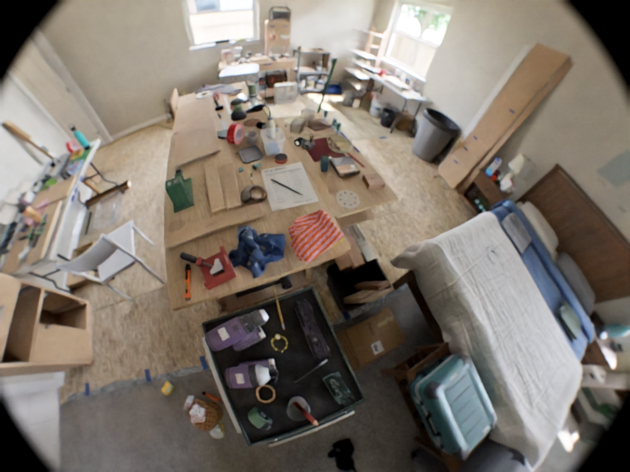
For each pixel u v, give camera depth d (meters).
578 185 1.099
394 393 1.259
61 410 0.761
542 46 0.927
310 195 0.970
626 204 0.793
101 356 1.057
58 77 1.292
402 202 2.204
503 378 0.740
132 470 0.707
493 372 0.779
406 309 1.616
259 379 0.434
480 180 1.919
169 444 0.866
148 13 1.378
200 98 1.459
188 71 2.309
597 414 0.938
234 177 0.961
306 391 0.614
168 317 1.357
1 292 0.514
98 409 0.852
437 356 1.010
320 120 1.394
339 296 1.363
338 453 0.922
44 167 1.090
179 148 1.031
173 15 1.535
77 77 1.464
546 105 1.141
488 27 1.237
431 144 2.419
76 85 1.505
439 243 1.151
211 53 2.235
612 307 0.960
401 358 1.406
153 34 1.606
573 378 0.705
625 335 0.858
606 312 1.008
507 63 1.279
